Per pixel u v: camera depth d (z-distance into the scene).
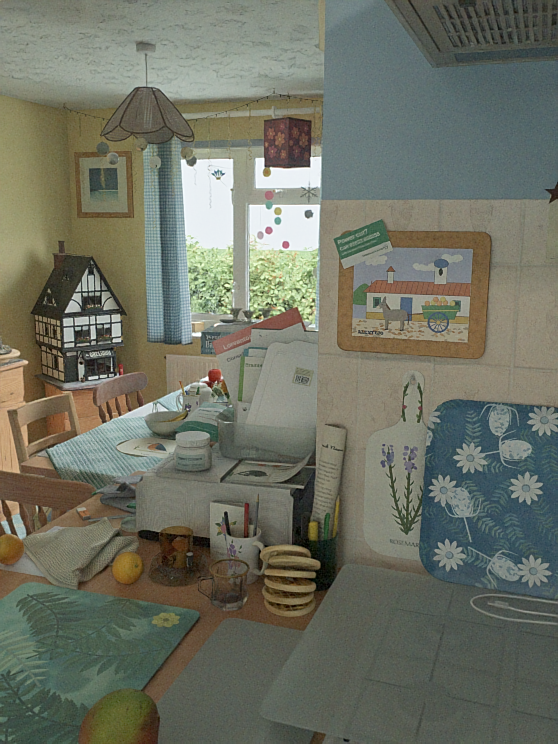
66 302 4.554
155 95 3.169
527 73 1.321
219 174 4.966
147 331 5.097
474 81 1.353
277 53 3.336
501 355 1.416
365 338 1.480
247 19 2.783
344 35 1.417
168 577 1.565
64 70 3.750
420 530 1.474
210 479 1.645
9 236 4.625
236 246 5.012
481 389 1.440
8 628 1.352
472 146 1.374
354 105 1.434
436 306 1.420
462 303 1.402
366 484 1.549
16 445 2.976
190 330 4.998
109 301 4.743
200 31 2.963
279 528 1.618
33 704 1.140
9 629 1.349
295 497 1.677
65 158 5.103
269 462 1.754
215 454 1.807
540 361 1.393
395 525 1.543
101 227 5.149
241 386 1.879
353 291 1.470
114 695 0.969
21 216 4.718
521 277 1.378
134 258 5.104
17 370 4.107
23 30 2.970
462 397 1.455
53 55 3.413
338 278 1.477
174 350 5.125
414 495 1.518
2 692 1.168
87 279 4.619
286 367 1.837
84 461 2.763
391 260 1.433
